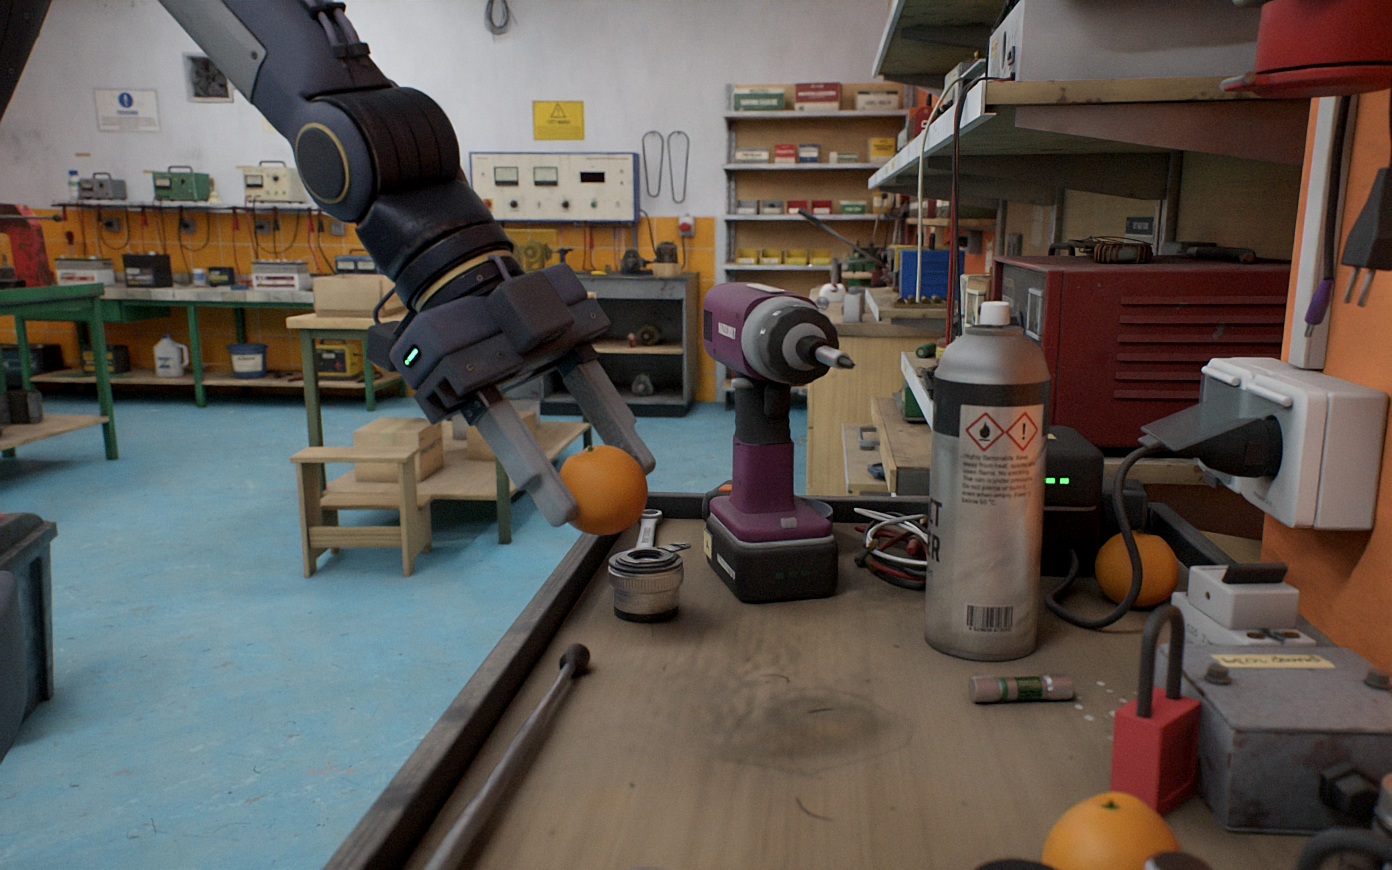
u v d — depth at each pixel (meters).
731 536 0.770
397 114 0.616
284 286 6.985
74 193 7.349
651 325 6.960
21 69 0.693
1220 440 0.698
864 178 7.070
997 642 0.655
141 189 7.504
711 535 0.811
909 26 2.401
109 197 7.300
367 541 3.809
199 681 2.974
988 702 0.603
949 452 0.646
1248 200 1.388
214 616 3.451
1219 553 0.804
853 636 0.696
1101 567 0.746
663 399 6.857
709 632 0.703
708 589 0.784
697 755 0.542
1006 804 0.499
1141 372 0.962
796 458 5.700
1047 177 1.675
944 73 3.186
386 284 4.123
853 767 0.531
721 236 7.234
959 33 2.407
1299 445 0.667
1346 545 0.707
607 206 7.061
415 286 0.608
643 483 0.624
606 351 6.786
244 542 4.225
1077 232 2.303
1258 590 0.582
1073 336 0.962
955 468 0.644
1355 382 0.700
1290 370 0.750
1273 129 0.916
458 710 0.546
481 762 0.536
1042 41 0.987
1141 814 0.397
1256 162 1.368
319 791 2.406
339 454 3.769
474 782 0.518
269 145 7.373
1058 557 0.808
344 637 3.274
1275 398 0.684
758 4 6.942
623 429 0.644
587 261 7.333
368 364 6.982
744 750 0.547
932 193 3.258
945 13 2.253
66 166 7.517
